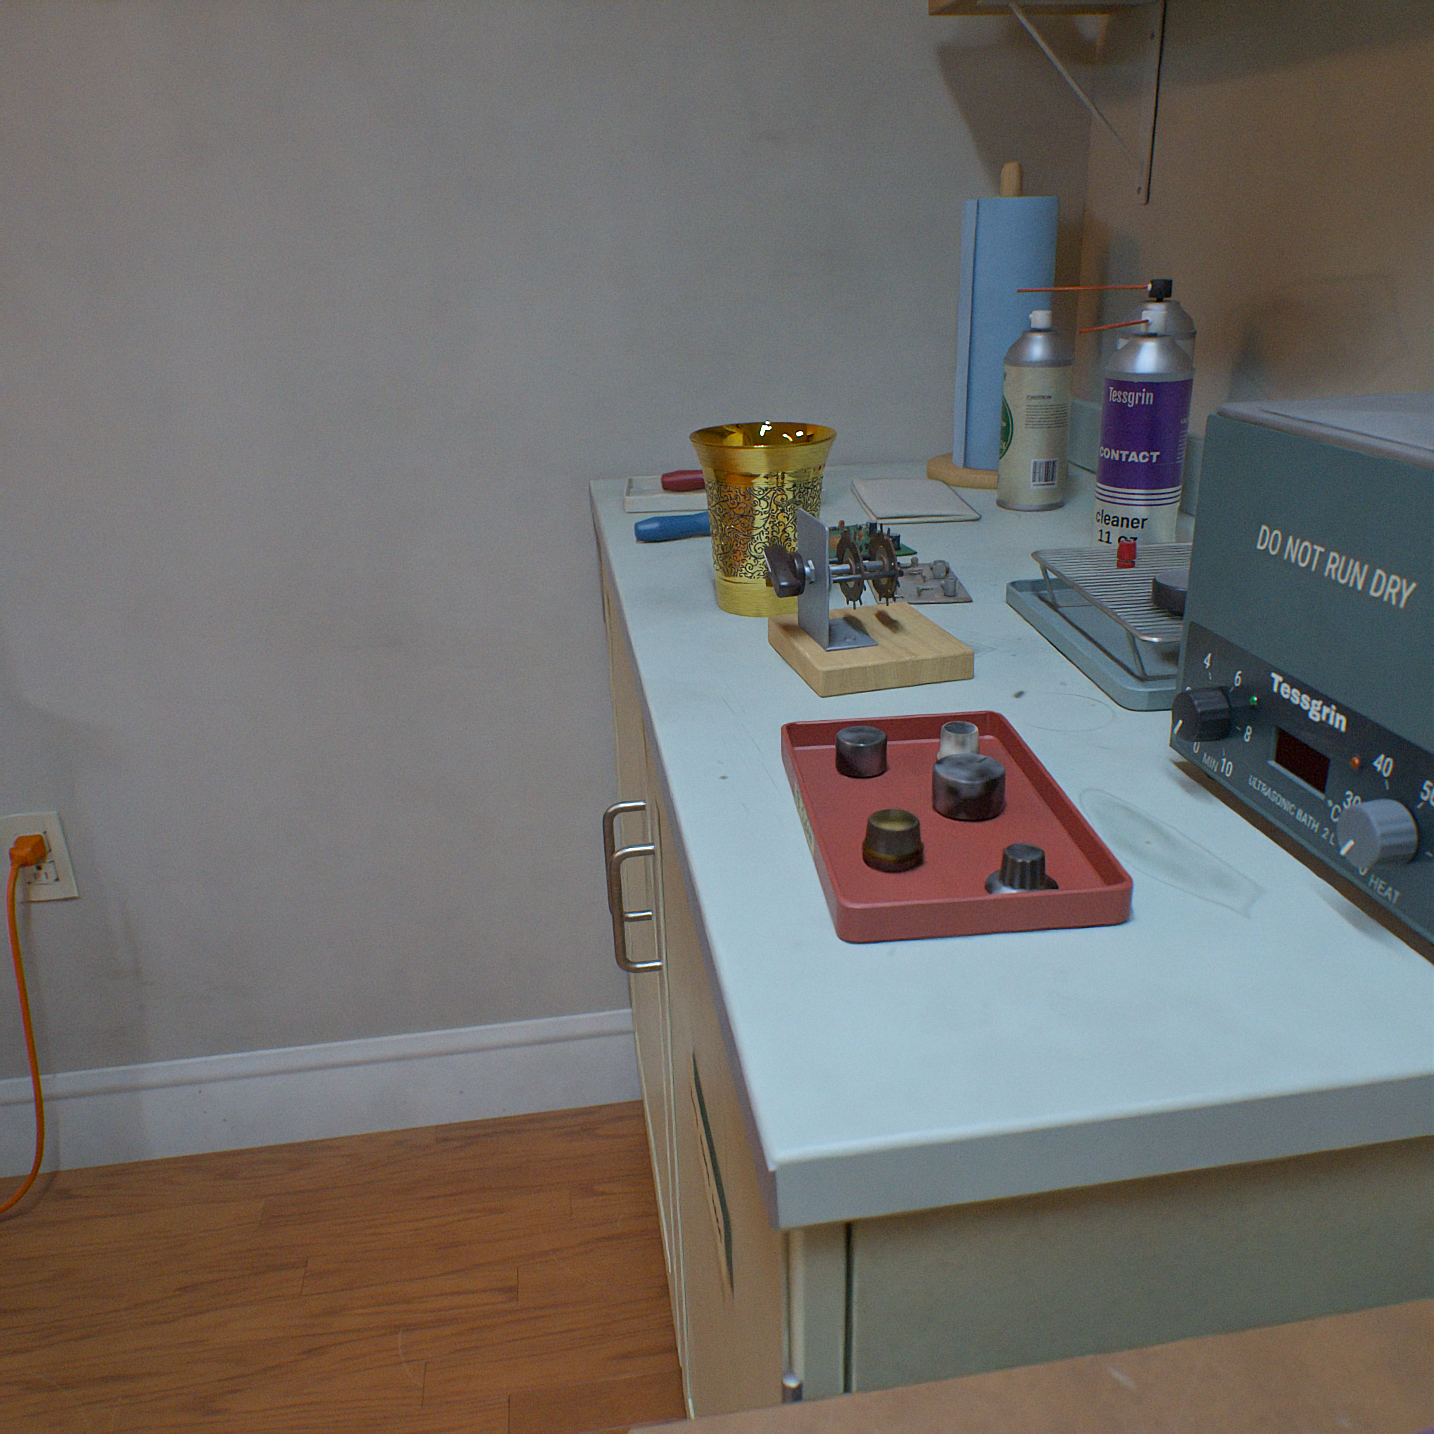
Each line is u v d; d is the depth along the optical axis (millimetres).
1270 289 1033
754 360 1367
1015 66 1296
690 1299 967
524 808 1523
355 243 1261
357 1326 1354
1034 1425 376
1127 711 697
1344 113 921
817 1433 376
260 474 1330
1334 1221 438
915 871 529
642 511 1203
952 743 623
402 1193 1540
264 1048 1591
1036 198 1184
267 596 1379
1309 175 968
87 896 1477
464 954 1585
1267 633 535
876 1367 430
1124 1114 391
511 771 1502
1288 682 523
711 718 706
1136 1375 391
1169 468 916
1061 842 550
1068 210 1359
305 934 1540
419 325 1300
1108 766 630
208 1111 1594
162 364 1275
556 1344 1325
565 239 1291
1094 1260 427
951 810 571
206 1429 1241
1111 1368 394
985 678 753
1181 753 615
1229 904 502
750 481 836
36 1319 1373
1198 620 588
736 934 492
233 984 1550
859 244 1338
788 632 787
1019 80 1302
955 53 1282
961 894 510
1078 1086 401
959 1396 386
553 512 1394
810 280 1344
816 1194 383
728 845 562
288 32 1184
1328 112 939
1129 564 831
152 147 1202
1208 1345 400
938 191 1331
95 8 1153
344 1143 1628
